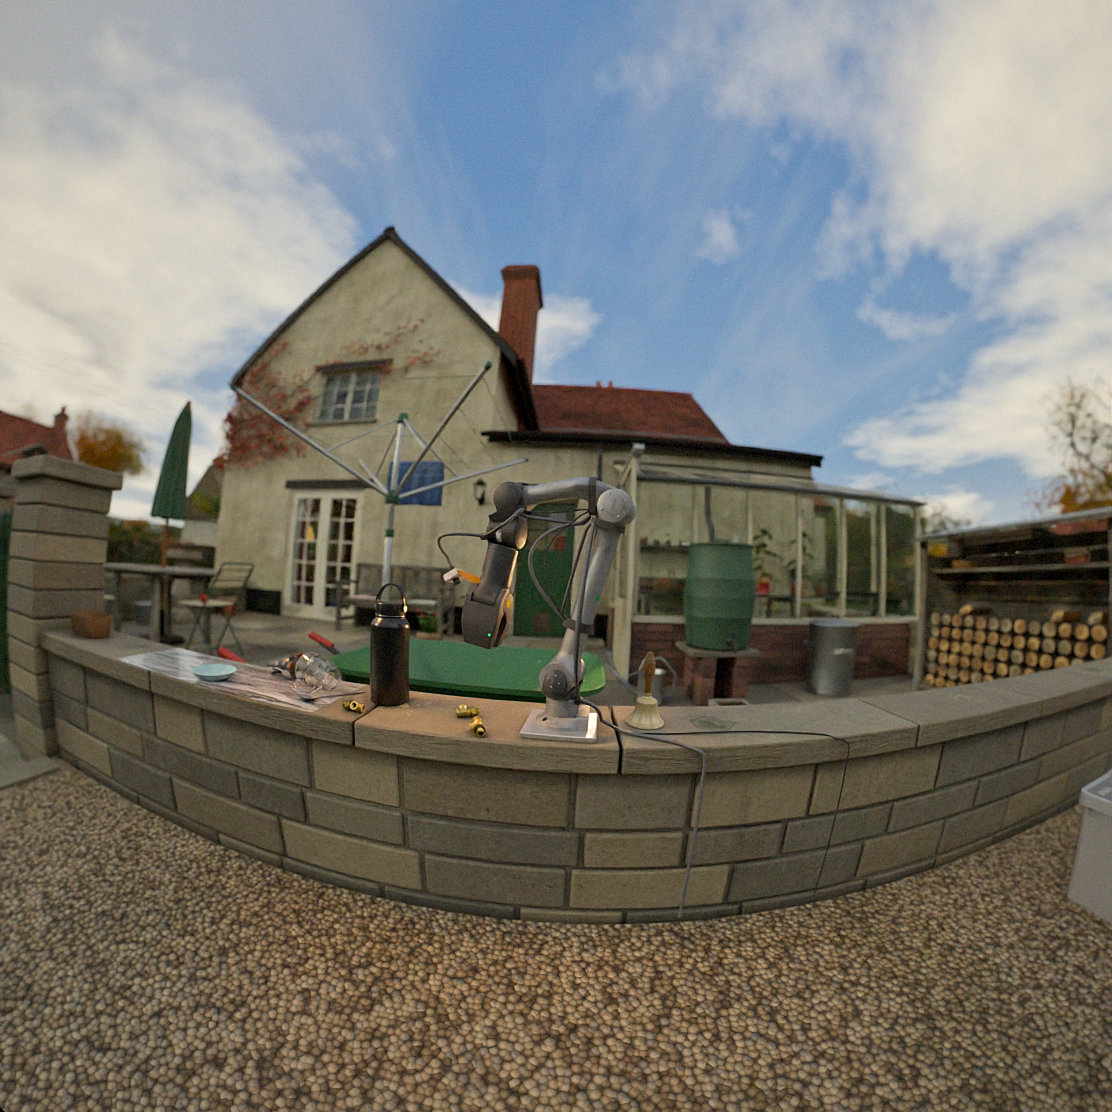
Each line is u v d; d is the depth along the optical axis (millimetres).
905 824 677
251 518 5410
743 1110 233
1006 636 1699
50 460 720
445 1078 293
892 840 679
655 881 683
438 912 660
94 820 544
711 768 674
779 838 684
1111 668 756
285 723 686
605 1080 309
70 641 715
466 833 695
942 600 2443
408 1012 400
